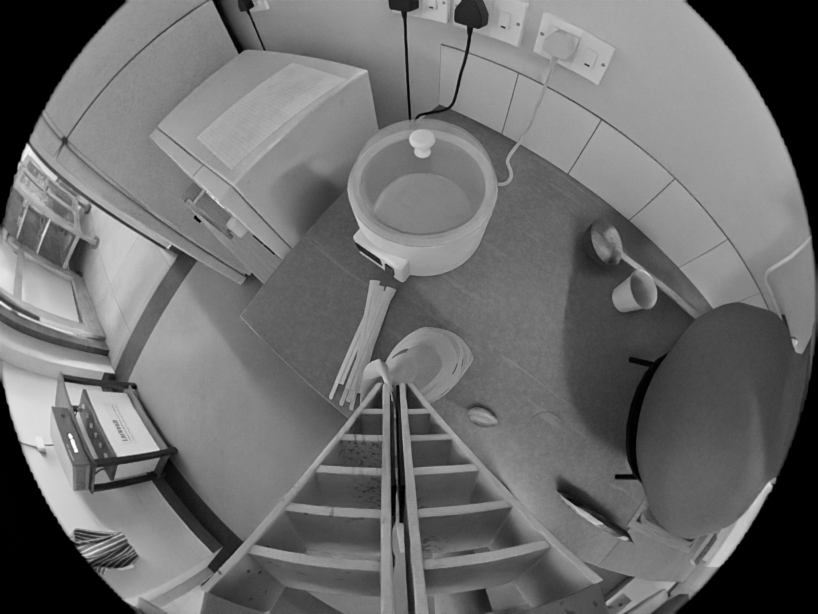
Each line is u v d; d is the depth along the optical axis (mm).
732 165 177
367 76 423
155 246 1495
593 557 291
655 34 133
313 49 538
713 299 364
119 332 1361
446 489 56
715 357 159
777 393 73
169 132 427
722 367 146
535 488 340
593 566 889
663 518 156
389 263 357
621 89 252
